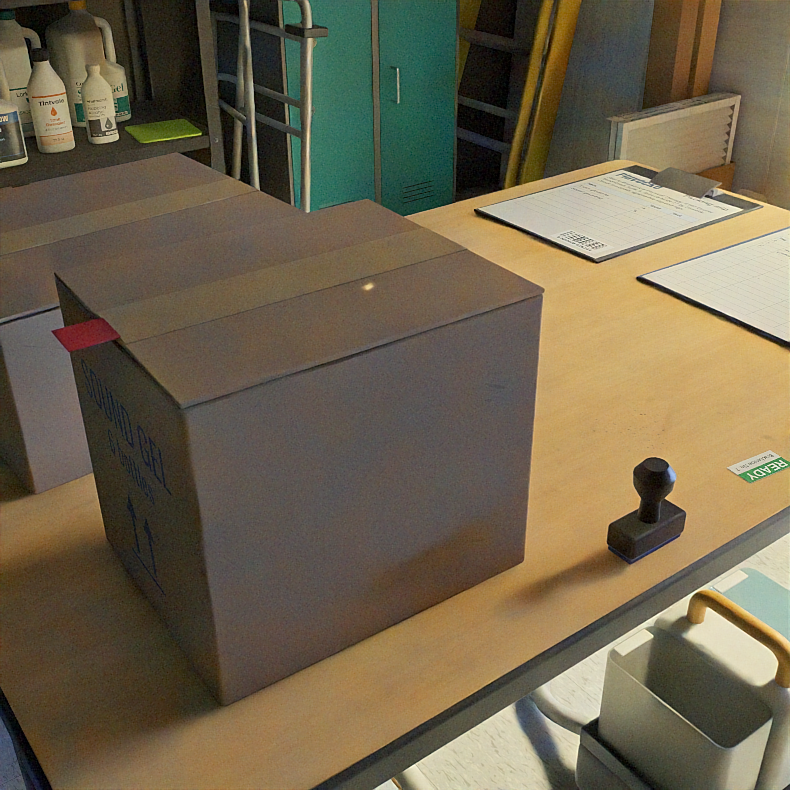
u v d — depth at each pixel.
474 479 0.640
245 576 0.562
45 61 2.312
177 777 0.555
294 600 0.593
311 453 0.551
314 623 0.611
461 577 0.676
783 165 2.888
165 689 0.611
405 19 2.820
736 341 1.001
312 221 0.704
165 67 2.857
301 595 0.594
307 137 2.512
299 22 2.628
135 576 0.690
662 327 1.030
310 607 0.603
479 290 0.600
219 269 0.632
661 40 2.865
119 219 0.880
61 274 0.628
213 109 2.497
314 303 0.587
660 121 2.735
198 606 0.570
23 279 0.770
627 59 3.122
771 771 1.252
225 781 0.553
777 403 0.896
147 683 0.615
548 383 0.932
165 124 2.599
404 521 0.619
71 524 0.754
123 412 0.584
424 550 0.641
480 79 3.561
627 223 1.280
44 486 0.788
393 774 0.582
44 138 2.375
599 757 1.345
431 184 3.121
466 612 0.667
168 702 0.602
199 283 0.613
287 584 0.584
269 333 0.553
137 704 0.601
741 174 3.013
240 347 0.539
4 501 0.781
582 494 0.780
